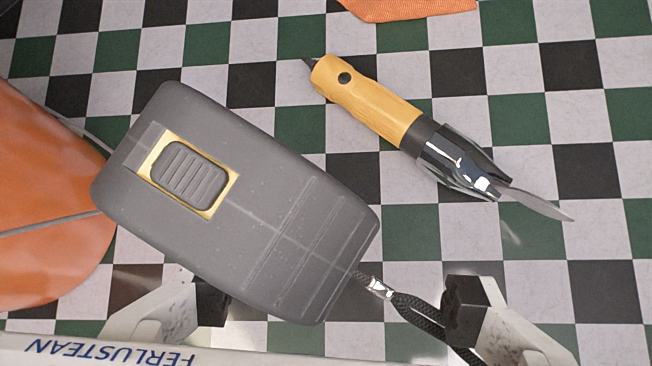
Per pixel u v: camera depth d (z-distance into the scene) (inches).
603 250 15.88
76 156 15.99
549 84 17.66
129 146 4.16
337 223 4.31
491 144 17.37
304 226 4.13
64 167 14.93
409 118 16.09
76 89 20.55
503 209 16.69
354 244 4.60
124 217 3.95
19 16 22.08
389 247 16.89
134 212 3.95
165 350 3.99
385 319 16.26
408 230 16.96
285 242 4.07
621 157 16.60
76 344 3.96
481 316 5.42
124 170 4.06
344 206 4.30
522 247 16.26
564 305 15.60
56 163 14.50
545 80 17.73
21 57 21.43
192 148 4.12
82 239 16.20
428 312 6.29
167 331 5.11
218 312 5.51
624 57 17.54
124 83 20.29
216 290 5.35
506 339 5.15
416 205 17.16
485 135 17.49
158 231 3.93
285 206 4.05
